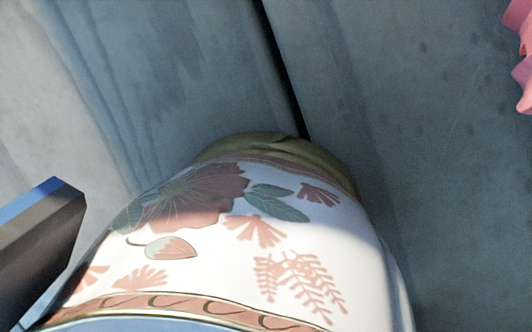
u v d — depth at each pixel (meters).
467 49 0.169
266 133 0.188
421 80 0.176
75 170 0.210
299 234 0.142
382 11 0.166
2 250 0.120
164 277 0.127
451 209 0.199
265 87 0.183
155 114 0.194
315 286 0.131
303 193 0.156
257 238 0.138
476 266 0.210
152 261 0.132
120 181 0.210
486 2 0.160
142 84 0.188
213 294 0.122
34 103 0.198
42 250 0.134
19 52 0.188
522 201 0.193
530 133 0.180
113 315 0.118
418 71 0.174
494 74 0.171
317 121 0.188
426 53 0.171
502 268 0.209
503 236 0.202
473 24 0.164
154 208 0.152
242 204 0.146
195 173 0.161
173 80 0.186
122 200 0.215
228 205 0.145
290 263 0.135
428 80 0.175
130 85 0.189
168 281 0.126
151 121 0.195
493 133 0.182
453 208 0.198
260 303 0.124
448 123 0.182
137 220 0.152
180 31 0.177
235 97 0.186
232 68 0.181
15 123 0.203
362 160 0.193
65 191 0.145
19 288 0.131
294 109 0.192
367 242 0.153
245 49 0.177
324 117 0.187
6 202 0.224
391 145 0.189
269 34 0.181
